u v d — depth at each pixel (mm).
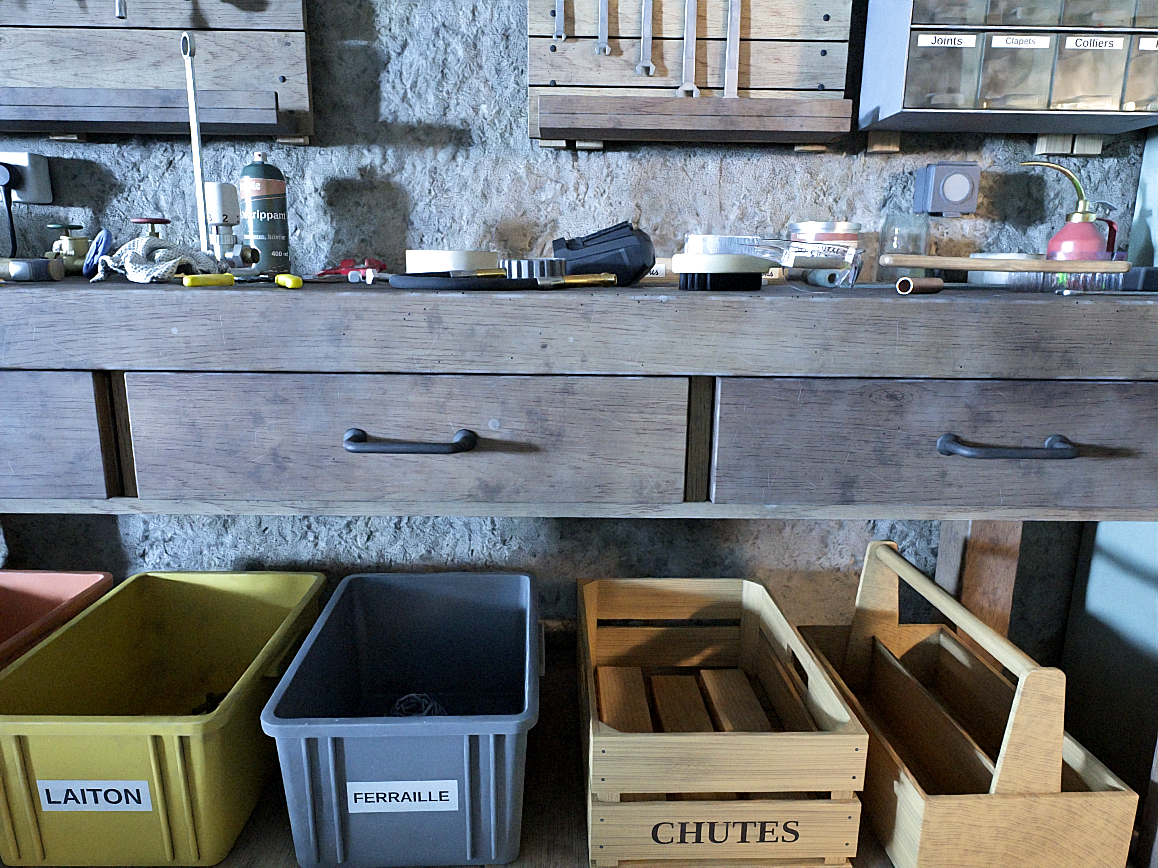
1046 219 1290
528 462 696
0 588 1169
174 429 686
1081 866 834
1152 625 1222
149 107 1098
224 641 1185
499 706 1171
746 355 665
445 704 1174
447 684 1201
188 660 1189
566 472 698
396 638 1185
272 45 1164
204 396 680
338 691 1059
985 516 731
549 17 1160
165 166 1253
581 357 664
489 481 699
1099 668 1340
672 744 815
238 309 652
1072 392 688
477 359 663
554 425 689
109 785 825
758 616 1211
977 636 893
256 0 1150
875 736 920
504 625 1190
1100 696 1337
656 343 662
